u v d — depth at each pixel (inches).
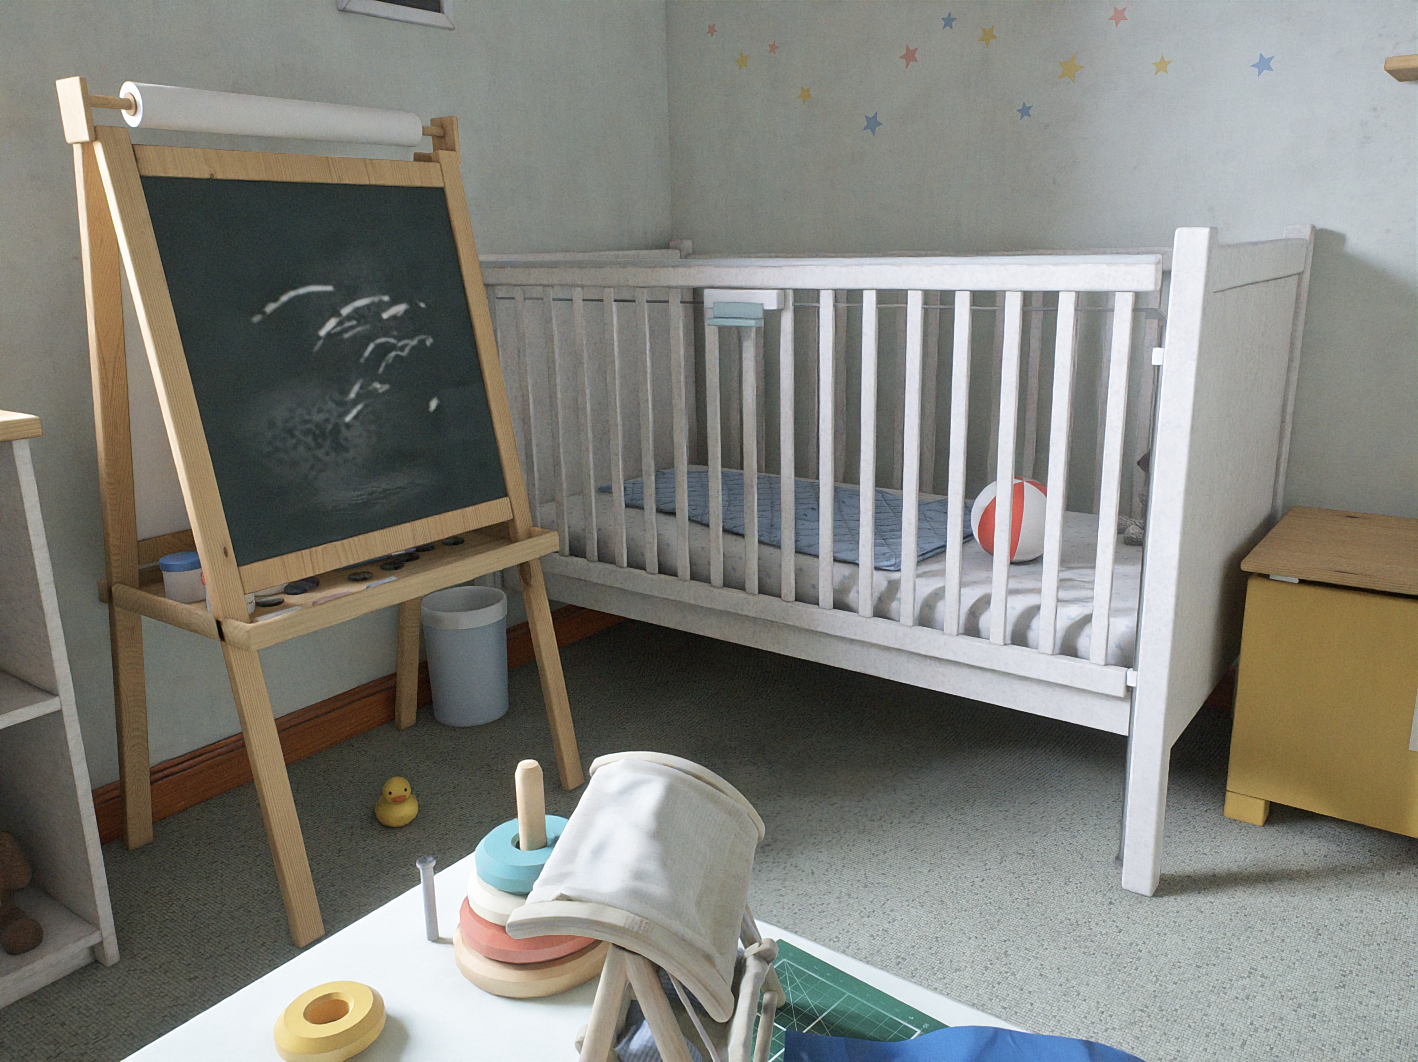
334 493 64.44
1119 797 75.88
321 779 80.73
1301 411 81.99
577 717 90.19
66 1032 55.55
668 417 110.93
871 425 68.99
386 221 68.35
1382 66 74.81
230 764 79.15
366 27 80.91
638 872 20.58
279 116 62.73
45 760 59.23
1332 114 76.98
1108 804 74.98
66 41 65.31
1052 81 87.22
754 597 77.15
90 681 71.19
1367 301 78.12
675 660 101.96
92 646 70.99
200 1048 25.50
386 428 67.51
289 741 82.80
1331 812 69.20
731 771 80.51
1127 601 67.30
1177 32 81.42
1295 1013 55.03
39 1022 56.33
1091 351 89.92
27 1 63.50
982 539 74.42
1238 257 60.96
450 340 71.76
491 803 76.68
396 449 68.00
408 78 84.34
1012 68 88.79
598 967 27.40
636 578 83.36
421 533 68.90
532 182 95.82
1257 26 78.45
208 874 68.94
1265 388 74.01
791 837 71.53
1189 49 81.20
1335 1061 51.92
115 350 60.72
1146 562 60.97
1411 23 73.45
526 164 95.00
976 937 61.12
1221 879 66.24
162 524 66.48
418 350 69.71
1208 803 74.93
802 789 77.69
